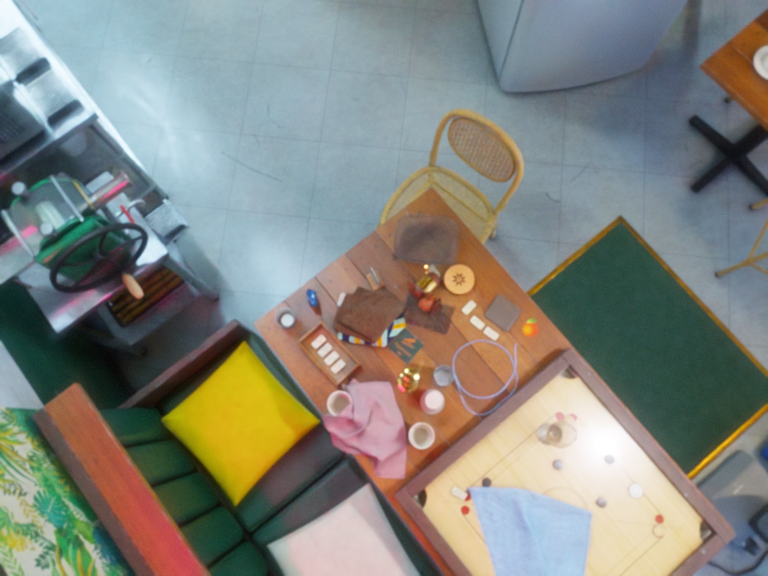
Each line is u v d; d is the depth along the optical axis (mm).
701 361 2833
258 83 3179
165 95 3171
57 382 2175
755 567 2637
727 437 2757
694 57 3178
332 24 3249
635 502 1949
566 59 2850
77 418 1783
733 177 3031
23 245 2030
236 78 3187
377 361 2108
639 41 2836
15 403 1816
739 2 3244
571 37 2687
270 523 2287
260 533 2278
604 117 3111
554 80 3018
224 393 2259
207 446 2226
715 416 2778
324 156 3085
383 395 2061
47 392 2051
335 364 2094
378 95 3155
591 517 1934
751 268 2930
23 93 2238
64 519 1623
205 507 2152
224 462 2209
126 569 1722
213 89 3175
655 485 1959
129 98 3170
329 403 2003
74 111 2219
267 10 3273
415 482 1952
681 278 2924
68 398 1796
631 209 3002
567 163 3059
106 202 2042
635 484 1954
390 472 2026
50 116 2213
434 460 2009
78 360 2498
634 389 2809
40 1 3304
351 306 2108
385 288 2163
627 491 1957
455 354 2106
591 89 3146
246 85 3178
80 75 3203
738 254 2946
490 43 3128
